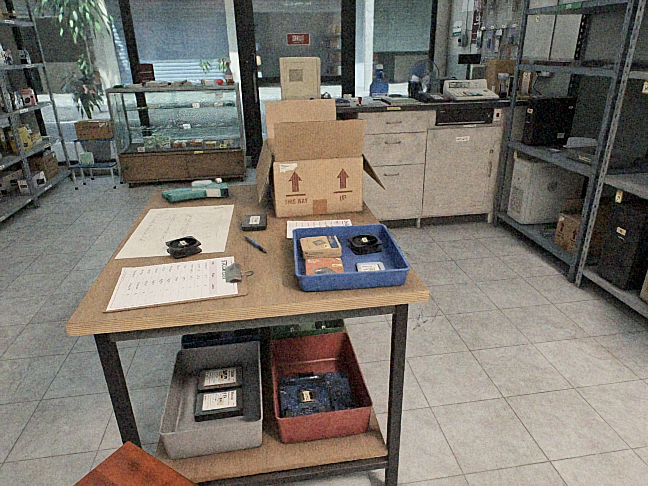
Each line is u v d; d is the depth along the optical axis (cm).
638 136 260.7
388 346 207.3
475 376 187.6
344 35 479.2
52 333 221.5
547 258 289.1
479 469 146.5
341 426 132.3
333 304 102.9
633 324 220.1
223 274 113.9
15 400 179.2
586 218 243.5
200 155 452.0
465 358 198.4
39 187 415.4
